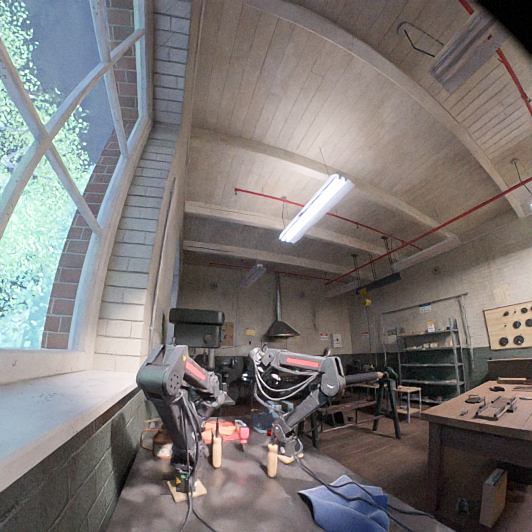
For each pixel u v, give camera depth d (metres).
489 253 2.416
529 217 1.738
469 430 0.702
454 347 2.775
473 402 0.897
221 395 0.665
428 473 0.833
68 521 0.191
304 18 0.738
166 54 0.740
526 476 0.595
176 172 1.336
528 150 1.113
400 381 3.808
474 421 0.669
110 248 0.823
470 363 2.653
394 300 4.549
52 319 0.706
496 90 0.810
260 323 5.339
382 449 1.893
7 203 0.280
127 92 0.895
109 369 0.723
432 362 3.315
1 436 0.127
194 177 2.457
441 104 1.125
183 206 2.725
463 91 0.947
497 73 0.698
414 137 1.529
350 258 4.534
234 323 5.164
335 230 3.488
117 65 0.751
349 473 0.481
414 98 1.059
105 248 0.779
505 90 0.772
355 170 2.140
